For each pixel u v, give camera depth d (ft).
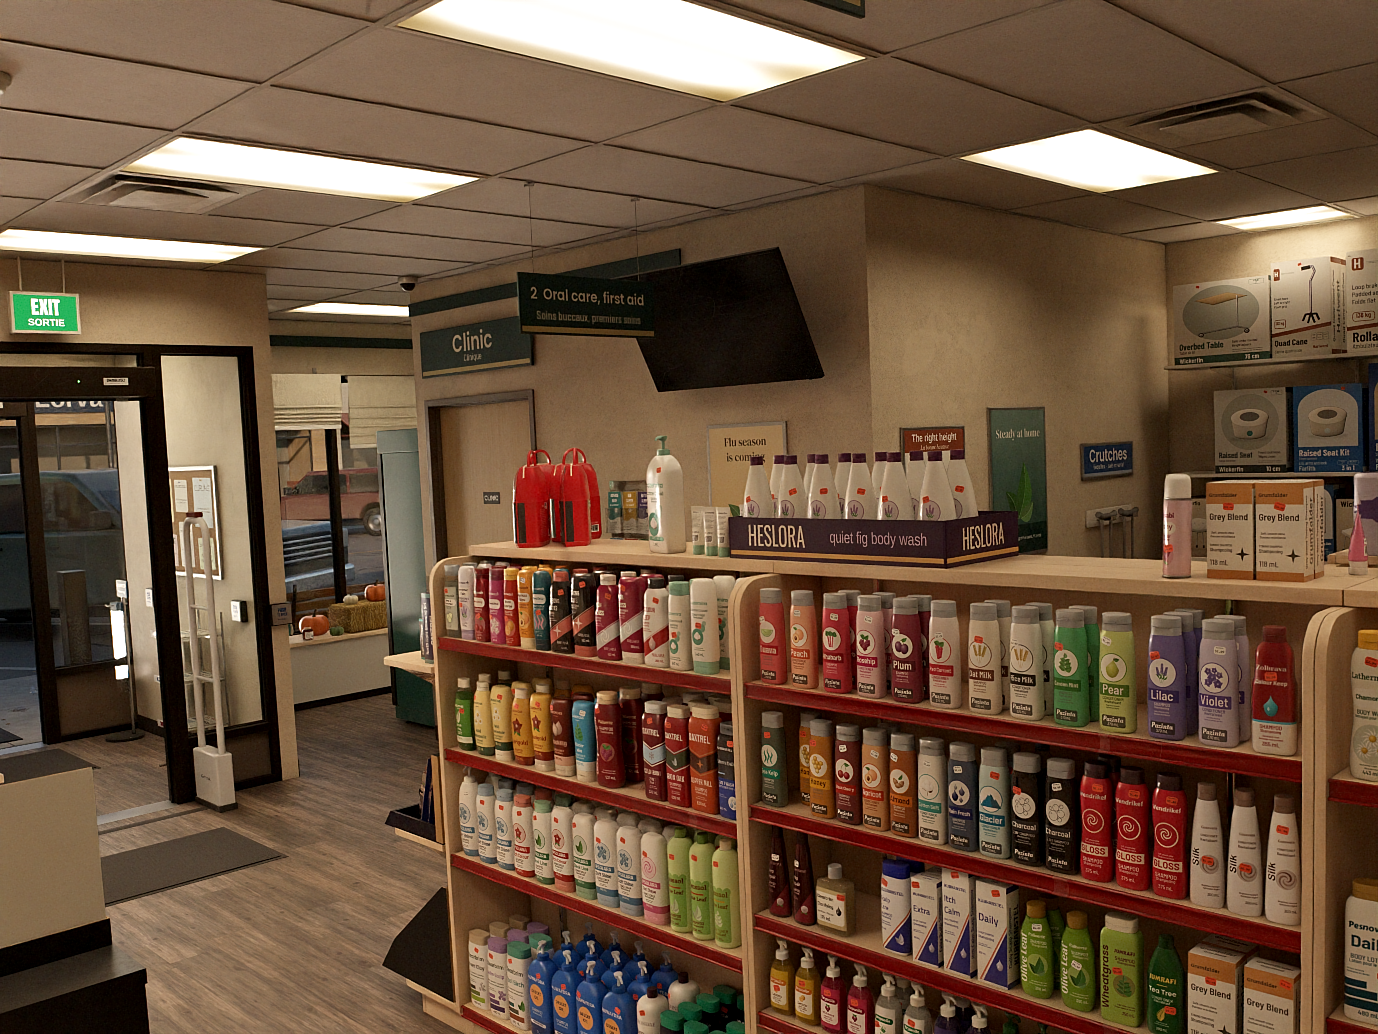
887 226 17.134
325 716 28.308
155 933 15.477
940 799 8.043
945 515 8.477
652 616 9.848
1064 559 8.617
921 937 8.215
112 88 10.960
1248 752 6.557
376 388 31.605
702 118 13.027
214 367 23.419
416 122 12.666
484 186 15.908
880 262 17.034
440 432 24.829
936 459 8.520
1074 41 10.873
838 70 11.429
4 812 7.507
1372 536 12.903
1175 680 6.836
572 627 10.609
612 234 19.996
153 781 23.029
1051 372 20.425
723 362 17.860
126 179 14.422
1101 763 7.252
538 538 11.687
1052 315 20.418
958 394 18.464
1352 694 6.202
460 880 12.231
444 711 12.066
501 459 23.476
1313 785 6.261
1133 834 7.085
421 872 17.439
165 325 21.066
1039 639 7.477
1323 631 6.230
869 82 11.944
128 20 9.289
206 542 20.584
